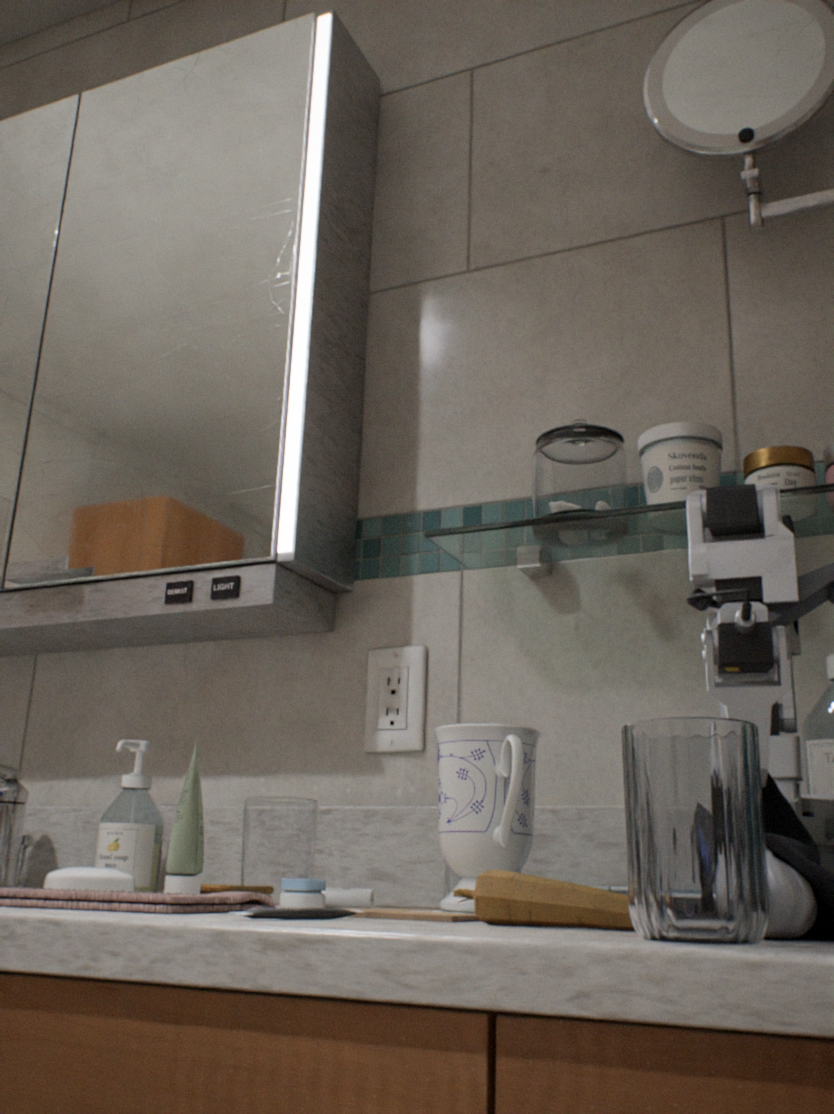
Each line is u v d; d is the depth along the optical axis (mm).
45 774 1323
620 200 1220
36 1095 575
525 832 788
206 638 1257
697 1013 429
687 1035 452
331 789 1152
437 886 1046
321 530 1154
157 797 1243
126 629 1225
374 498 1240
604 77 1280
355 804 1135
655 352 1145
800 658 990
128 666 1318
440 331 1271
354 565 1224
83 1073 567
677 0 1269
